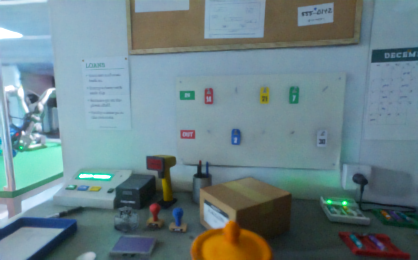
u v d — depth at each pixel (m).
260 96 0.820
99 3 0.909
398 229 0.659
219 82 0.855
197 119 0.888
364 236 0.604
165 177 0.816
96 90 0.957
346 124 0.810
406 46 0.750
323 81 0.793
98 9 0.913
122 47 0.916
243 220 0.555
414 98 0.762
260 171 0.885
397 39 0.752
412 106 0.766
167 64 0.893
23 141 1.510
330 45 0.780
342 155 0.826
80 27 0.936
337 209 0.756
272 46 0.805
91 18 0.923
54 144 1.973
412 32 0.743
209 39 0.843
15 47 5.321
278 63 0.823
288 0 0.782
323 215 0.739
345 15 0.758
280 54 0.818
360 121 0.801
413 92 0.760
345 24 0.762
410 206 0.801
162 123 0.928
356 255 0.548
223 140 0.881
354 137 0.811
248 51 0.836
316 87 0.800
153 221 0.682
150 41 0.882
